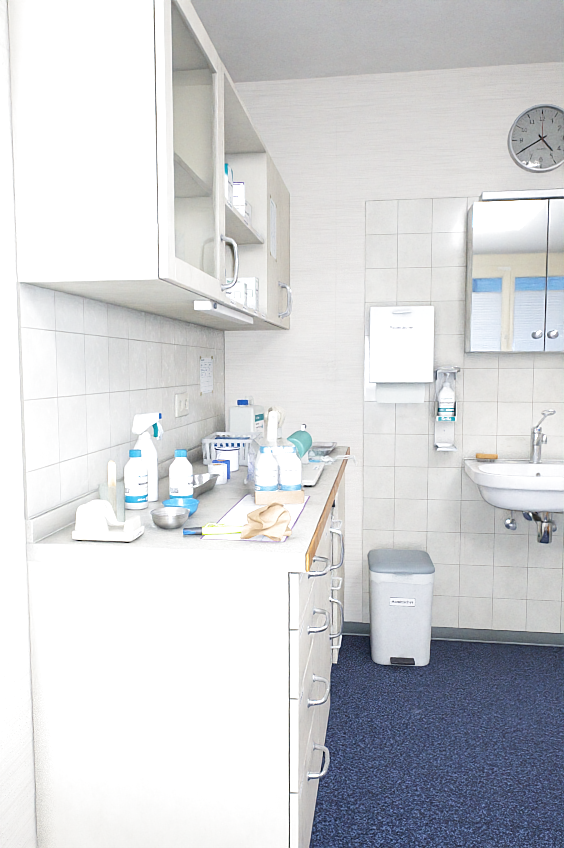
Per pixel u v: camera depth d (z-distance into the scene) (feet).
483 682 8.962
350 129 9.954
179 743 4.629
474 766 7.077
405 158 9.874
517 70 9.550
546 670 9.312
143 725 4.657
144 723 4.655
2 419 4.377
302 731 4.751
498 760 7.184
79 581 4.636
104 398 5.931
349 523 10.457
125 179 4.349
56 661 4.713
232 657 4.519
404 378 9.714
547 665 9.468
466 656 9.770
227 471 7.306
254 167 8.079
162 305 6.215
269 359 10.423
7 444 4.439
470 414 10.020
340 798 6.557
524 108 9.578
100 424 5.852
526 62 9.482
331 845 5.912
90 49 4.311
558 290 9.163
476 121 9.687
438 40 8.837
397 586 9.334
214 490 6.662
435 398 10.059
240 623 4.490
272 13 8.153
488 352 9.716
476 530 10.151
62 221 4.435
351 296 10.158
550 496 8.503
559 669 9.342
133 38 4.264
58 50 4.342
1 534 4.379
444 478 10.156
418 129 9.813
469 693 8.661
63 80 4.354
